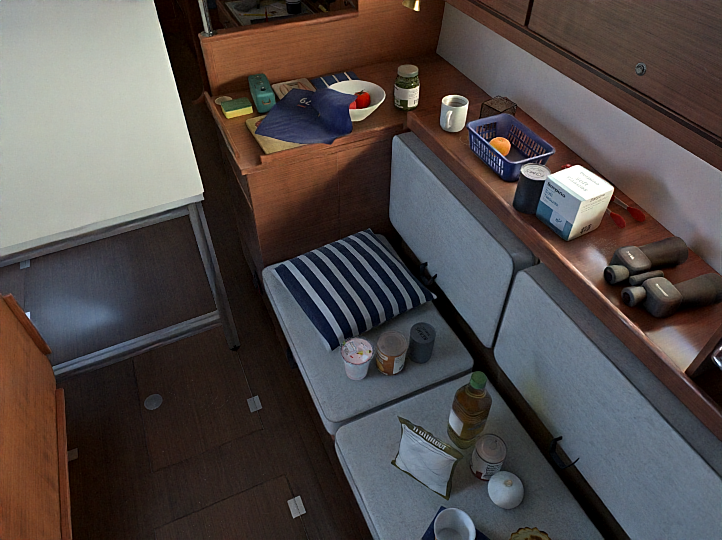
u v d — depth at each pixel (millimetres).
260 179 1636
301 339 1641
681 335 1091
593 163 1526
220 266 2513
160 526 1681
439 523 1181
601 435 1154
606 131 1462
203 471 1806
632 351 1081
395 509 1272
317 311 1597
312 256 1737
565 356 1197
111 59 1250
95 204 1467
